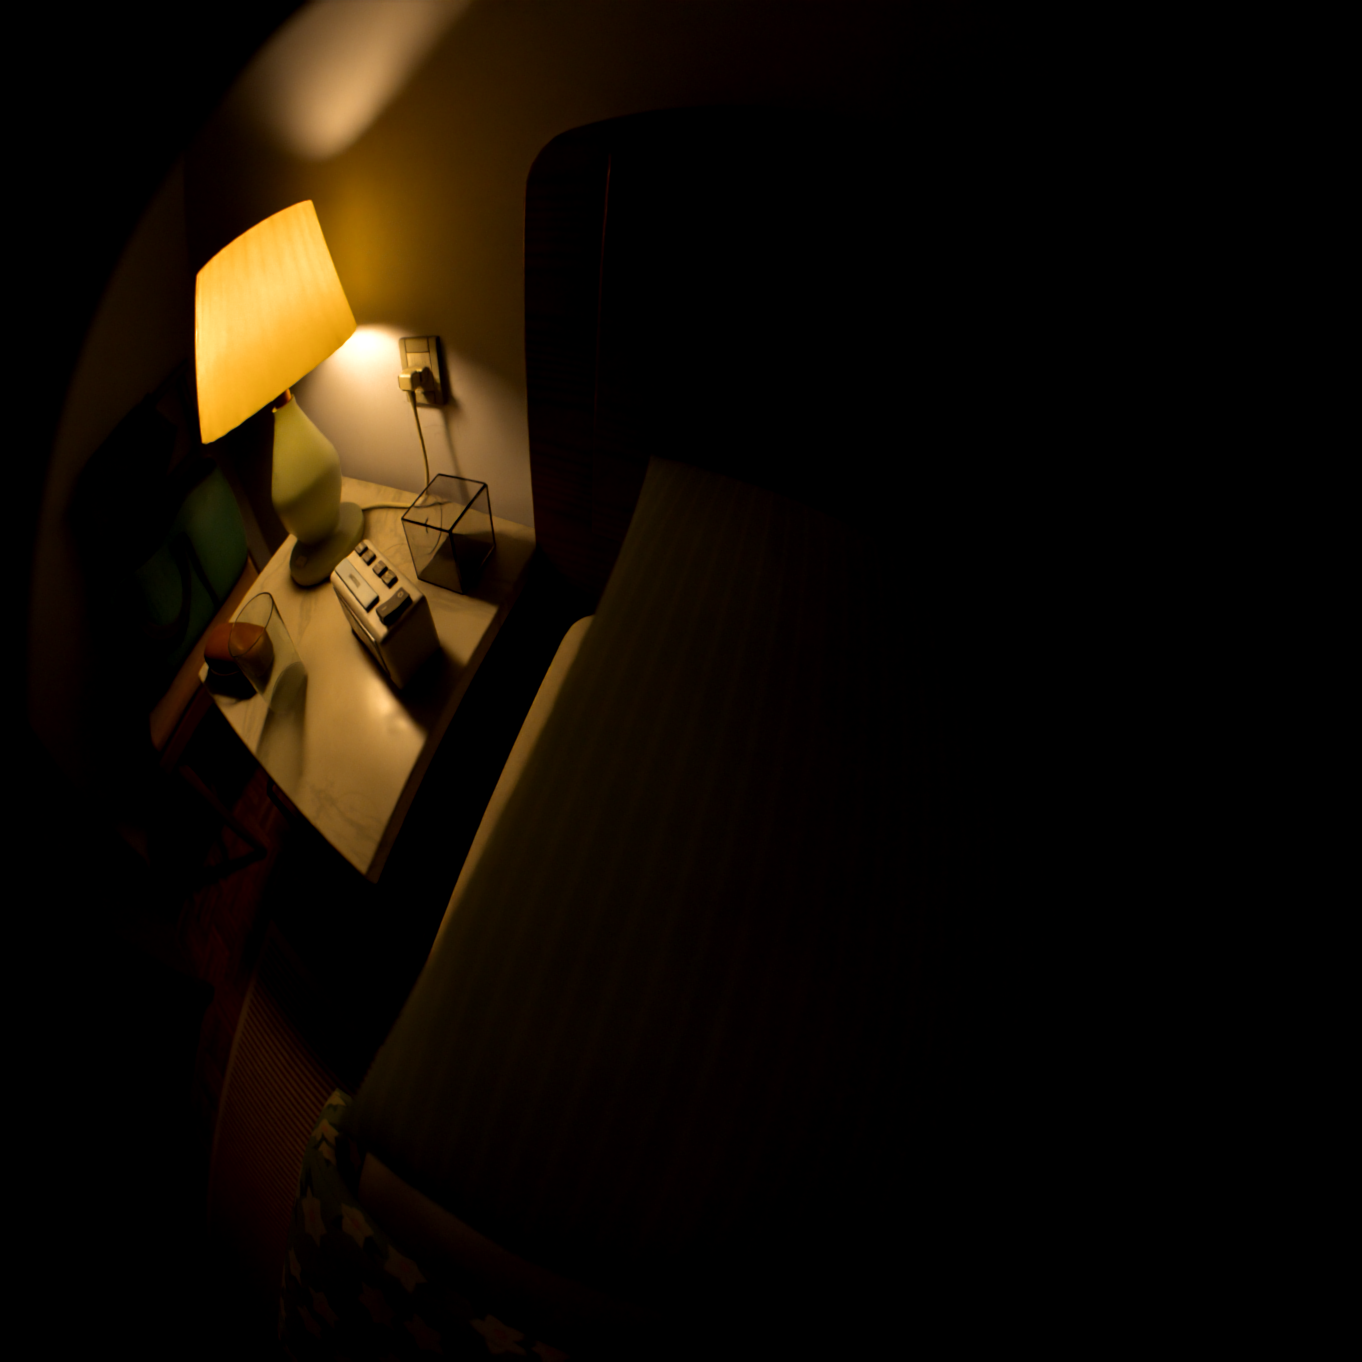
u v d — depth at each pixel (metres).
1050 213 0.100
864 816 0.143
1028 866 0.136
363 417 0.480
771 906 0.127
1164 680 0.203
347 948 0.638
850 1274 0.067
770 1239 0.077
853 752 0.155
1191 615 0.138
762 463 0.314
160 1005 0.245
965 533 0.272
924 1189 0.076
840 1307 0.064
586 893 0.134
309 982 0.599
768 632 0.182
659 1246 0.079
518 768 0.361
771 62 0.134
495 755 0.547
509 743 0.588
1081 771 0.170
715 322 0.252
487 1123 0.099
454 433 0.467
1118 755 0.191
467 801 0.489
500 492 0.513
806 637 0.181
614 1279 0.077
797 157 0.157
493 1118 0.099
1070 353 0.138
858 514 0.308
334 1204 0.115
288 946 0.619
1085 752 0.179
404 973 0.632
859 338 0.221
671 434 0.324
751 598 0.192
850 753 0.155
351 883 0.743
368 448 0.521
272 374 0.219
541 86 0.175
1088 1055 0.083
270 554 0.907
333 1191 0.123
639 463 0.352
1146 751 0.261
